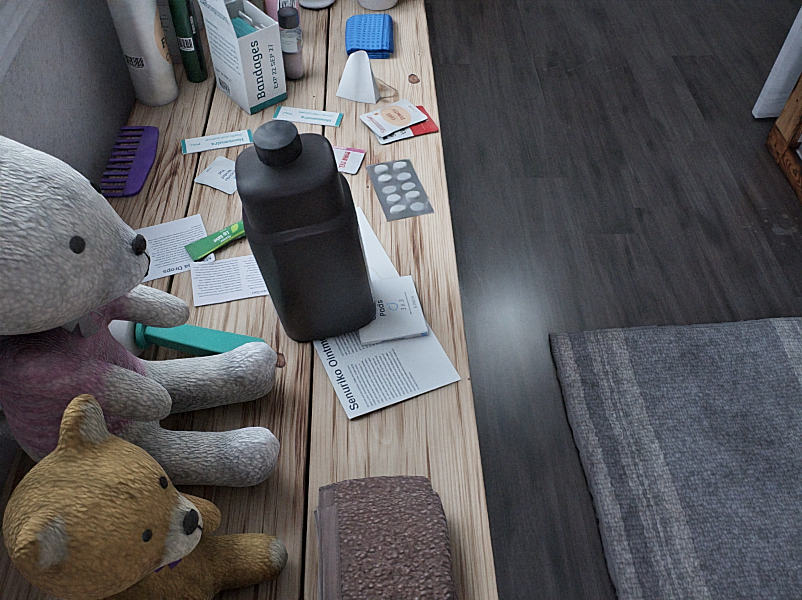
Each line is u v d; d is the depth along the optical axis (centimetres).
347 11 102.5
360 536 49.2
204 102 88.0
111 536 34.5
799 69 234.1
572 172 230.0
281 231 53.6
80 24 80.3
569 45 278.9
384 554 48.4
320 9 102.8
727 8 298.8
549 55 274.1
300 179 50.9
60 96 74.7
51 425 48.7
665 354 182.2
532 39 281.4
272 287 58.4
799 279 201.3
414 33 98.9
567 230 212.9
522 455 165.2
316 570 51.6
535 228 213.3
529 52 275.3
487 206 219.2
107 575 34.7
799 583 146.1
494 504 157.4
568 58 272.9
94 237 39.2
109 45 89.2
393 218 75.0
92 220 39.2
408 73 92.6
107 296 41.0
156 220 74.6
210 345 61.5
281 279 57.3
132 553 35.2
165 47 83.6
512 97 256.1
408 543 48.9
